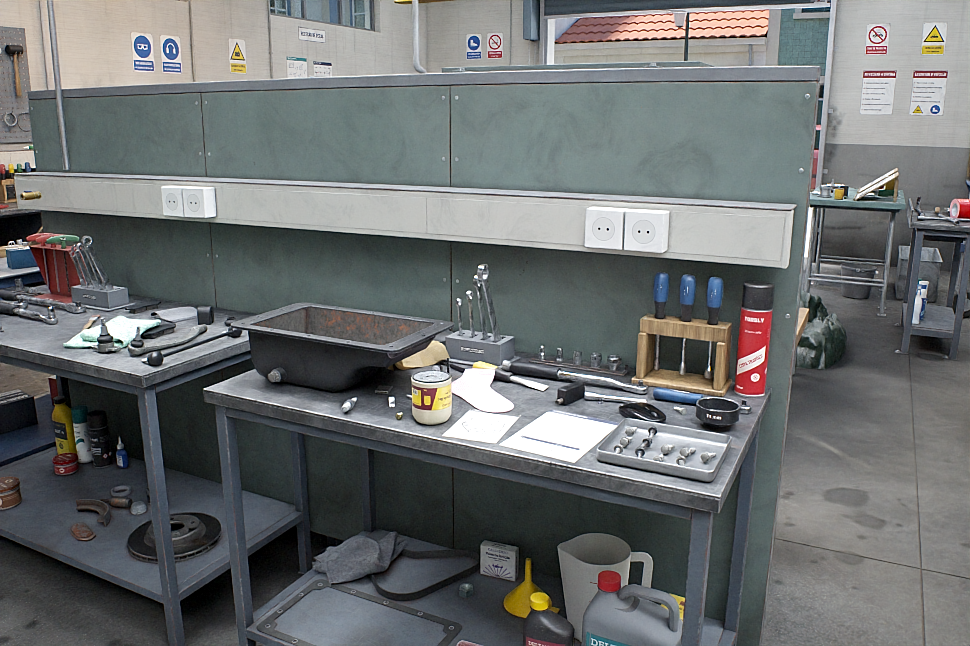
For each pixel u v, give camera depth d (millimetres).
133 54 5925
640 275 1818
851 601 2311
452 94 1936
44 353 1952
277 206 2136
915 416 3790
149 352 1966
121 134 2499
